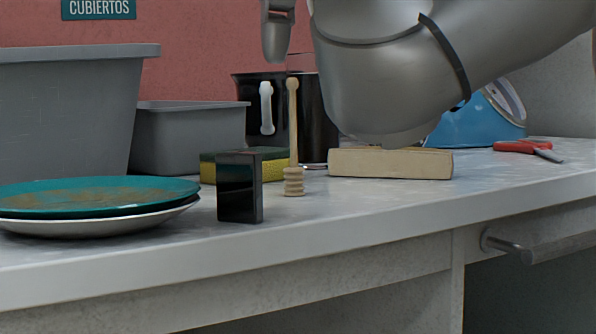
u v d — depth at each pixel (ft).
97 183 2.554
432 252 2.458
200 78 4.298
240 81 3.702
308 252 2.152
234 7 4.365
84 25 4.041
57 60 2.656
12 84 2.663
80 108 2.774
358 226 2.217
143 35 4.164
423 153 2.741
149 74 4.184
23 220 2.016
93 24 4.059
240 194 2.180
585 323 3.608
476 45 1.235
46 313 1.970
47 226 2.012
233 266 2.061
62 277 1.886
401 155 2.794
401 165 2.794
